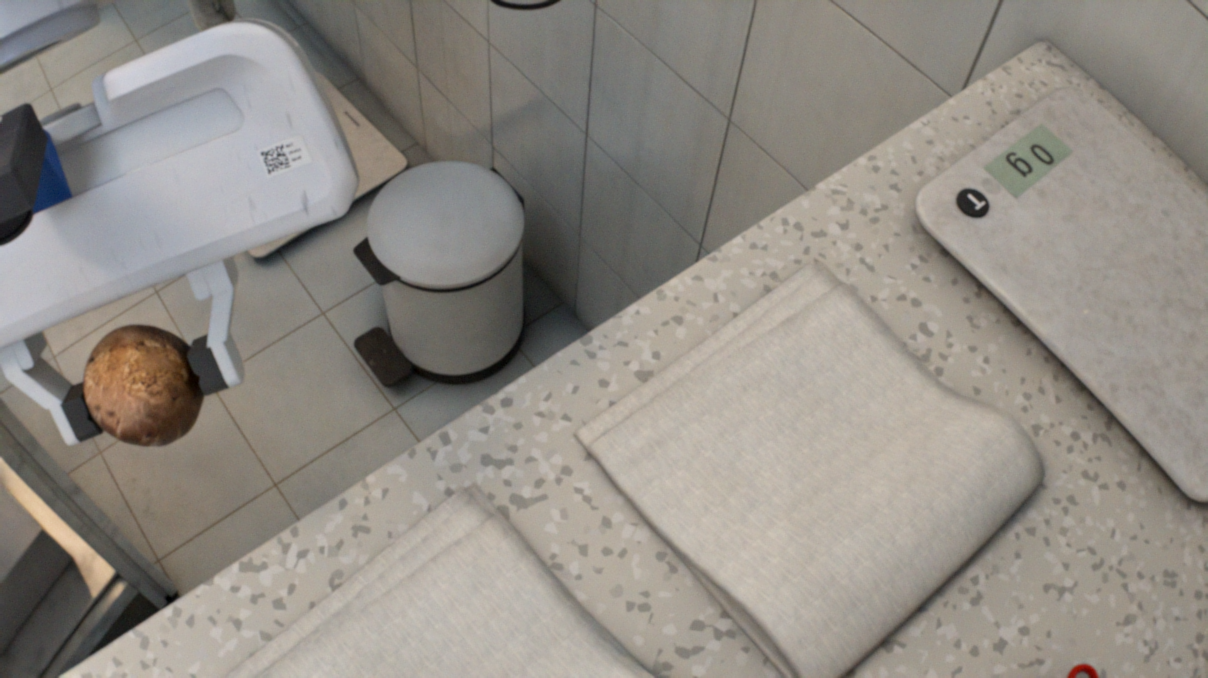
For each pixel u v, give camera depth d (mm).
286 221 322
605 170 1191
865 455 419
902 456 413
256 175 314
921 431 421
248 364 1444
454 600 381
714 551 392
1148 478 430
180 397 335
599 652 370
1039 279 464
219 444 1374
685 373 443
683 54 936
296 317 1491
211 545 1295
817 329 456
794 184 908
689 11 891
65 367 1418
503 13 1181
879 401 438
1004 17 611
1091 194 497
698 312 463
